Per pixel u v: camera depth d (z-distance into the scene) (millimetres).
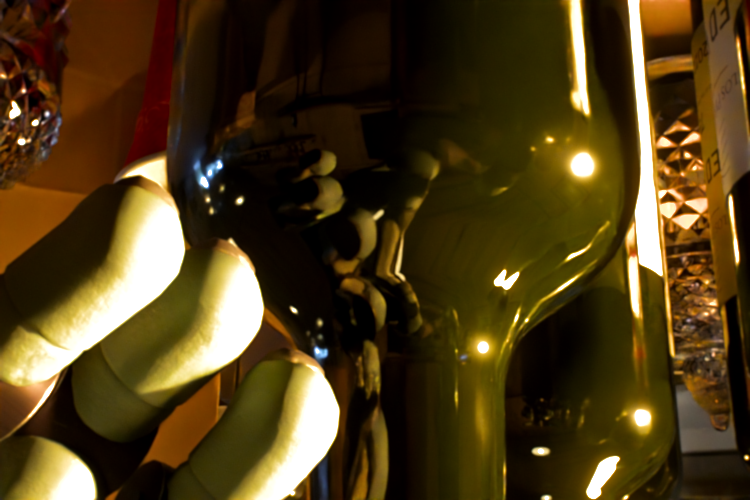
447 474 162
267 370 145
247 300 141
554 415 321
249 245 169
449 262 163
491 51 159
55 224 436
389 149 156
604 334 330
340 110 156
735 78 298
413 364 166
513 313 173
